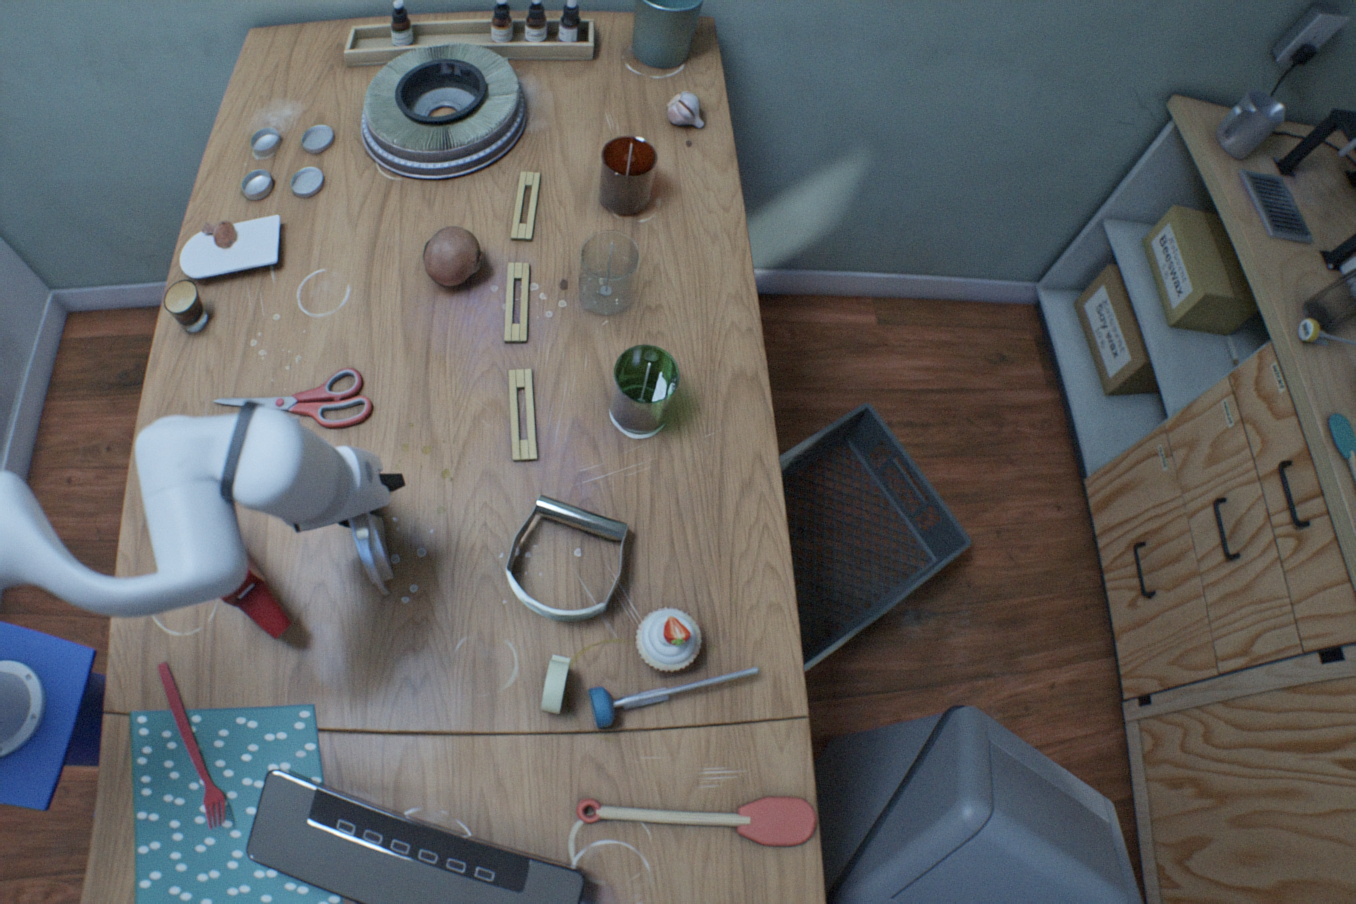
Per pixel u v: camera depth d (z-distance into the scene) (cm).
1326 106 152.2
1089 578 198.4
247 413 54.5
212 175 107.2
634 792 82.9
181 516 52.3
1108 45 139.5
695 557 94.5
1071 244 202.6
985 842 90.1
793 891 80.2
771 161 172.6
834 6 133.6
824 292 220.4
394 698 83.3
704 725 87.1
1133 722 169.4
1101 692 185.9
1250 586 136.1
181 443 53.6
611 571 92.5
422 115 107.8
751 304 109.3
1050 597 194.9
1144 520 172.4
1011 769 103.3
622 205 110.1
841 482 199.3
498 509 93.6
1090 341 212.9
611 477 97.1
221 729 78.3
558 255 108.5
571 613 85.8
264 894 71.7
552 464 96.7
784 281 214.3
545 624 89.1
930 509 200.3
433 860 72.3
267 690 81.1
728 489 98.4
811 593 187.4
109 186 151.0
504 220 109.7
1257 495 135.5
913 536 196.0
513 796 80.9
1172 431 162.7
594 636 89.3
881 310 222.4
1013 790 98.0
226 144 109.8
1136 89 150.5
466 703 84.3
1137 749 166.4
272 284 101.2
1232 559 141.9
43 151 137.8
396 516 91.5
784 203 186.3
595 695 82.8
